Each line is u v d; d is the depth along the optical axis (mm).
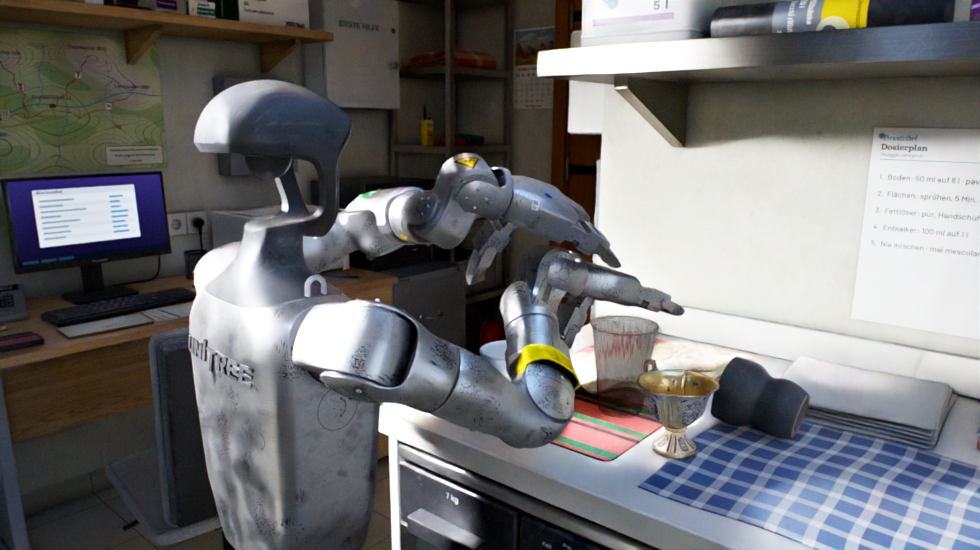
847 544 640
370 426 677
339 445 654
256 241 654
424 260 3051
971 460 806
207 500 1433
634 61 982
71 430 2379
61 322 1900
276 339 601
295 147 621
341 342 580
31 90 2133
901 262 1039
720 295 1238
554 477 771
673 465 794
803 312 1148
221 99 614
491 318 3300
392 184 2844
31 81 2129
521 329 738
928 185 999
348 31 2828
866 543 641
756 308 1199
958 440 859
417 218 734
